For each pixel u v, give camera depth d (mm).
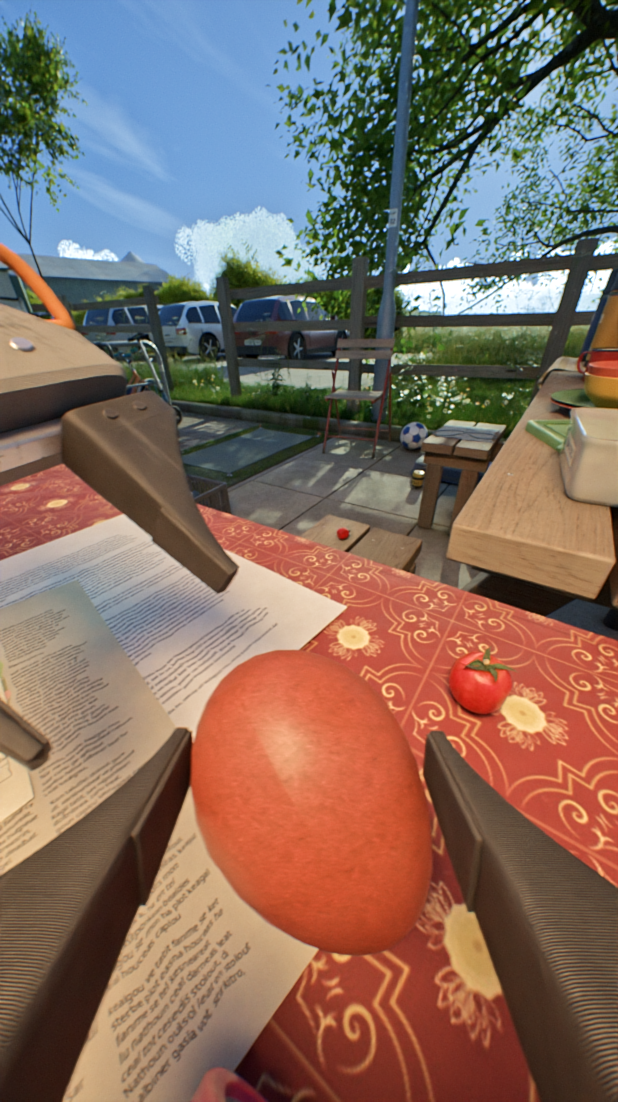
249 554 337
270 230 47094
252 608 272
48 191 5917
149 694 207
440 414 3448
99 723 194
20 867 62
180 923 129
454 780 82
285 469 2662
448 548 350
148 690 210
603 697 203
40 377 109
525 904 57
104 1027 111
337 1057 106
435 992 116
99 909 58
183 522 116
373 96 3894
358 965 121
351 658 230
